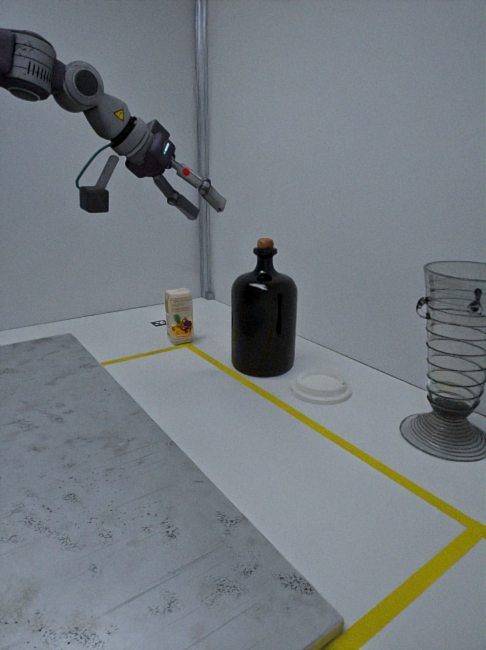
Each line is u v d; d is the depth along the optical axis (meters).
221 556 0.350
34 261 0.895
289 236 0.855
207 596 0.316
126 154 0.476
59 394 0.606
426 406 0.616
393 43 0.603
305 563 0.362
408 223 0.636
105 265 0.984
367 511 0.420
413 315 0.657
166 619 0.298
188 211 0.567
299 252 0.839
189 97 0.993
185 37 0.951
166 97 0.962
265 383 0.680
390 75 0.616
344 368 0.736
